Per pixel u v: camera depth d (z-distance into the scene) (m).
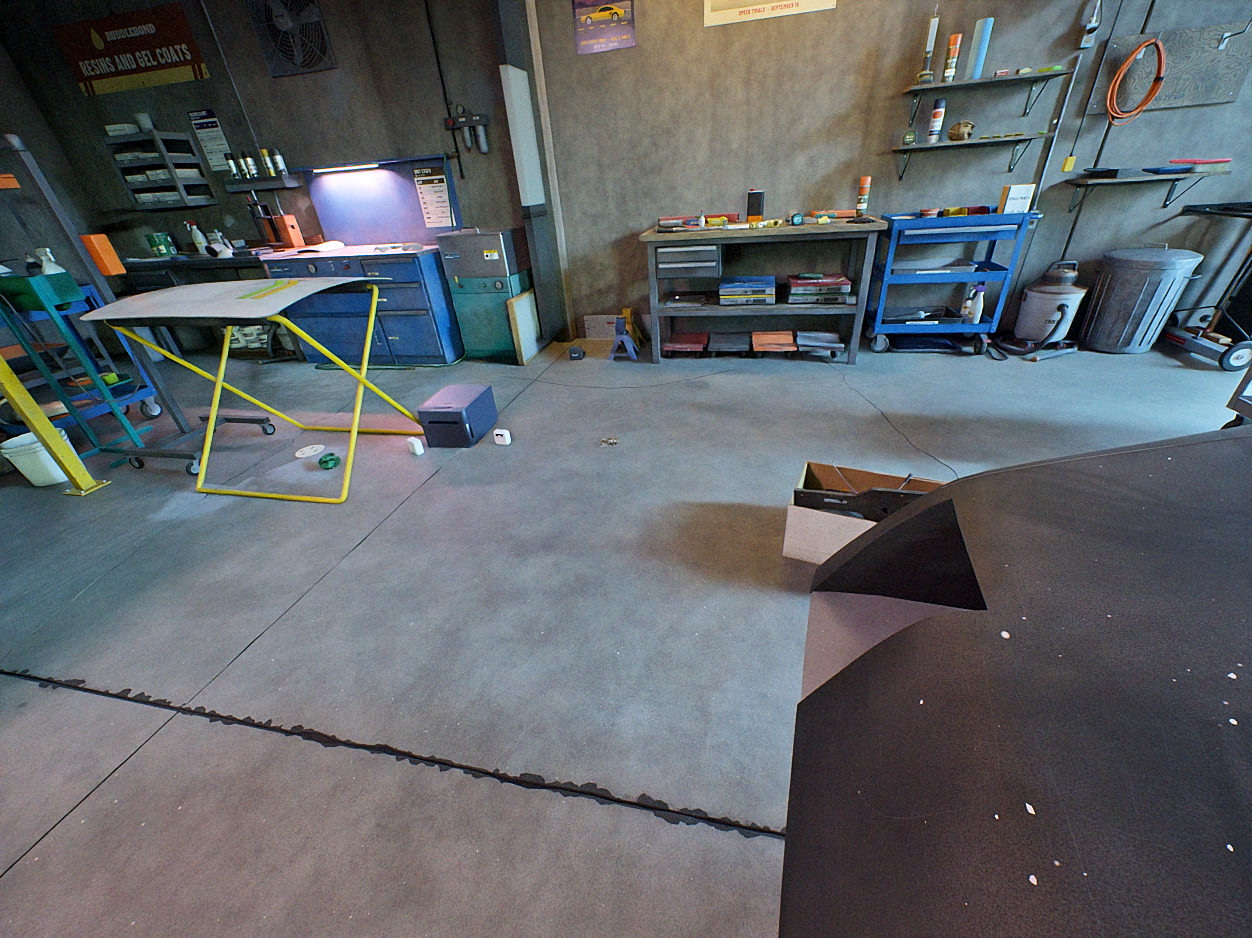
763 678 1.385
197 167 4.467
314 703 1.414
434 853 1.073
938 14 2.966
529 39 3.349
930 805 0.431
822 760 0.597
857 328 3.332
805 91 3.280
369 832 1.118
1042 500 0.671
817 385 3.179
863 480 1.864
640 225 3.918
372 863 1.065
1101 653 0.470
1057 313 3.276
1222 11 2.726
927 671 0.529
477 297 3.905
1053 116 3.083
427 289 3.789
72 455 2.551
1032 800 0.389
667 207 3.811
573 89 3.555
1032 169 3.232
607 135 3.654
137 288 4.415
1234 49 2.774
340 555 1.995
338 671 1.505
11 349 4.333
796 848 0.555
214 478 2.640
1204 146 3.007
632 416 2.961
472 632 1.601
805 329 4.047
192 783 1.241
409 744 1.290
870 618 0.834
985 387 2.975
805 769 0.620
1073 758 0.404
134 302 2.139
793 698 1.327
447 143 3.920
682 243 3.299
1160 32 2.716
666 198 3.781
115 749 1.335
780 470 2.323
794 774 0.637
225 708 1.421
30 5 4.079
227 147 4.322
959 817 0.406
